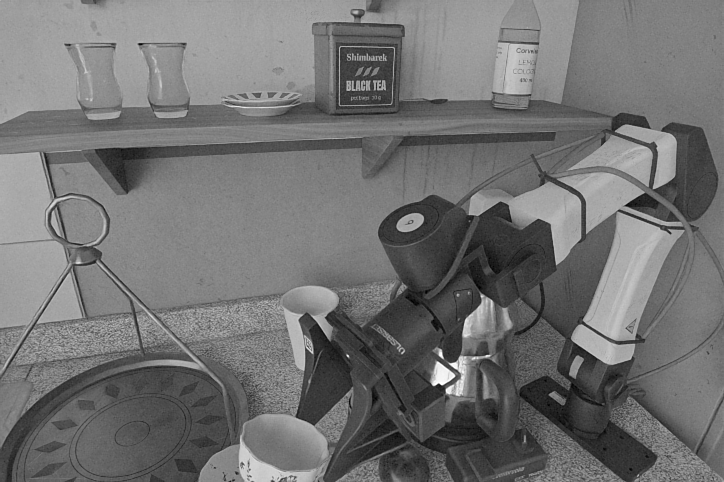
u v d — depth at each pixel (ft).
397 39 2.017
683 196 1.581
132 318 2.595
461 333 1.734
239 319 2.799
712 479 1.946
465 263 1.283
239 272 2.744
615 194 1.494
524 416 2.290
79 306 2.518
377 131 1.986
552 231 1.365
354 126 1.948
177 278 2.646
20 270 2.346
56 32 2.003
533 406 2.343
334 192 2.714
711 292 2.062
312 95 2.451
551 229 1.362
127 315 2.604
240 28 2.220
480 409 2.018
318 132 1.914
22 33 1.966
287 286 2.877
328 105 2.050
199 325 2.736
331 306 2.593
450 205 1.235
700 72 2.003
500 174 1.711
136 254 2.520
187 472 1.935
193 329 2.735
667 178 1.552
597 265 2.739
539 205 1.435
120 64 2.132
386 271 3.047
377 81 2.062
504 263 1.326
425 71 2.576
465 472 1.849
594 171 1.454
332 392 1.429
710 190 1.645
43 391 2.340
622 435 2.134
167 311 2.655
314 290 2.621
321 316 2.380
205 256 2.642
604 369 1.886
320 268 2.893
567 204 1.407
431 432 1.474
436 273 1.233
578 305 2.928
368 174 2.608
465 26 2.536
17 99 2.061
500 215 1.491
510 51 2.258
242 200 2.573
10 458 1.922
